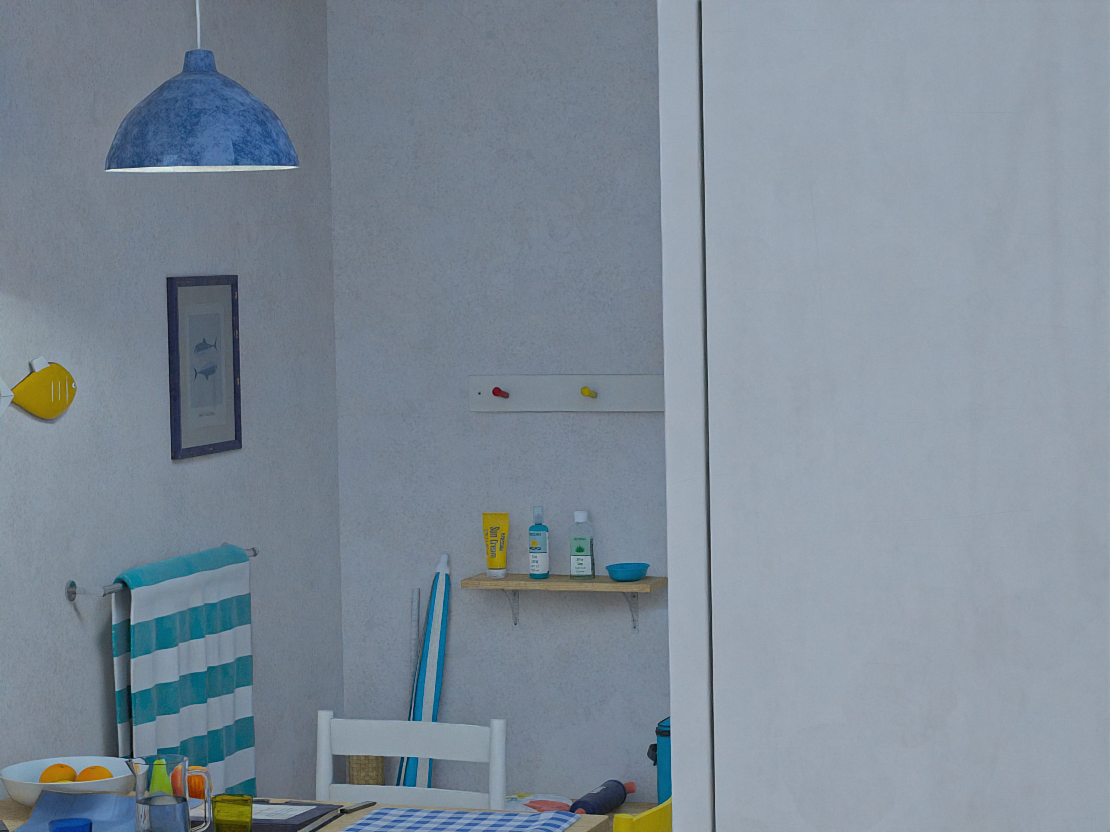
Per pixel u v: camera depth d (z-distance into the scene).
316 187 6.795
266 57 6.522
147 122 4.719
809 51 1.142
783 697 1.164
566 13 6.650
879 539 1.146
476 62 6.733
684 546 1.176
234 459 6.359
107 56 5.782
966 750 1.139
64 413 5.611
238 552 6.157
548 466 6.739
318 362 6.807
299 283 6.700
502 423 6.771
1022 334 1.121
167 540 6.042
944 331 1.131
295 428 6.678
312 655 6.774
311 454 6.767
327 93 6.858
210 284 6.200
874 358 1.142
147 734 5.725
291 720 6.657
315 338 6.790
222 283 6.258
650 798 6.708
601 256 6.660
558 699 6.769
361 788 5.498
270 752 6.544
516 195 6.721
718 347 1.163
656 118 6.593
